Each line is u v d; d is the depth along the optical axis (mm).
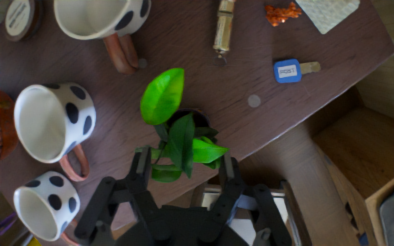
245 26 247
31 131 271
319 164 1078
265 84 261
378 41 221
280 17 214
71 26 219
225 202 158
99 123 305
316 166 1083
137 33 266
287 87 258
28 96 250
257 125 275
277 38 245
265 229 146
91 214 145
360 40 226
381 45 221
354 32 225
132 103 290
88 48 280
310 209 1148
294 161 1094
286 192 999
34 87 229
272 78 258
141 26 263
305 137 1056
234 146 286
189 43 261
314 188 1114
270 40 247
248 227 941
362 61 233
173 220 150
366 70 234
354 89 907
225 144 287
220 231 136
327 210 1135
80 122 262
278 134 274
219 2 230
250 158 1123
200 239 130
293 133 1060
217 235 133
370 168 599
